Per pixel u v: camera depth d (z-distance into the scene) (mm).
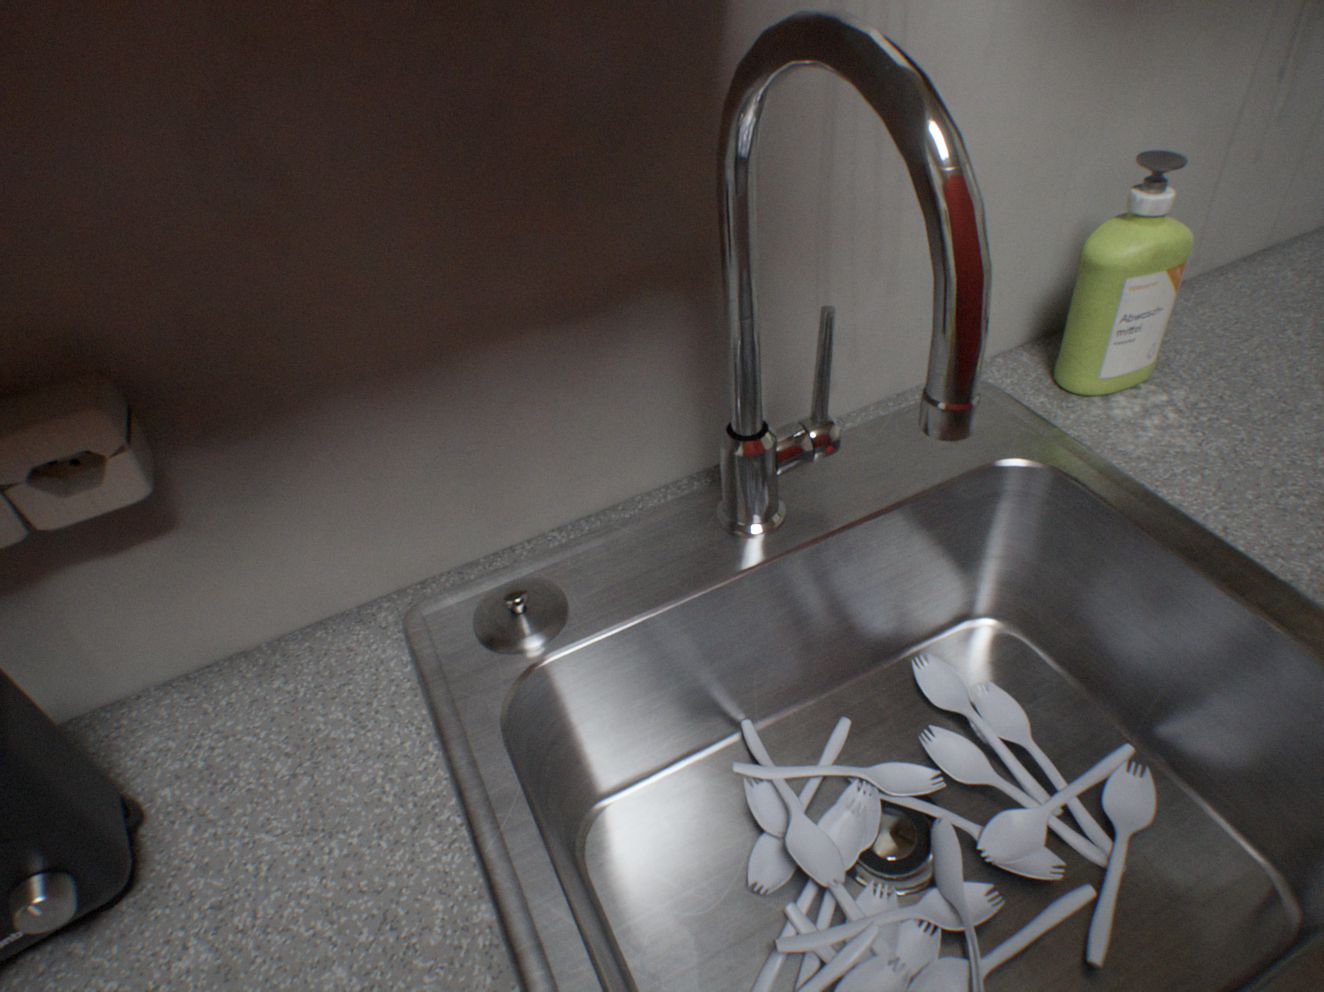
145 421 484
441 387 556
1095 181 717
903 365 741
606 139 510
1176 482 634
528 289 544
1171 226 642
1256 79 734
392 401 546
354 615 617
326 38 418
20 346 434
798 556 624
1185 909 565
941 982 543
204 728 553
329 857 476
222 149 425
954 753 668
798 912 571
